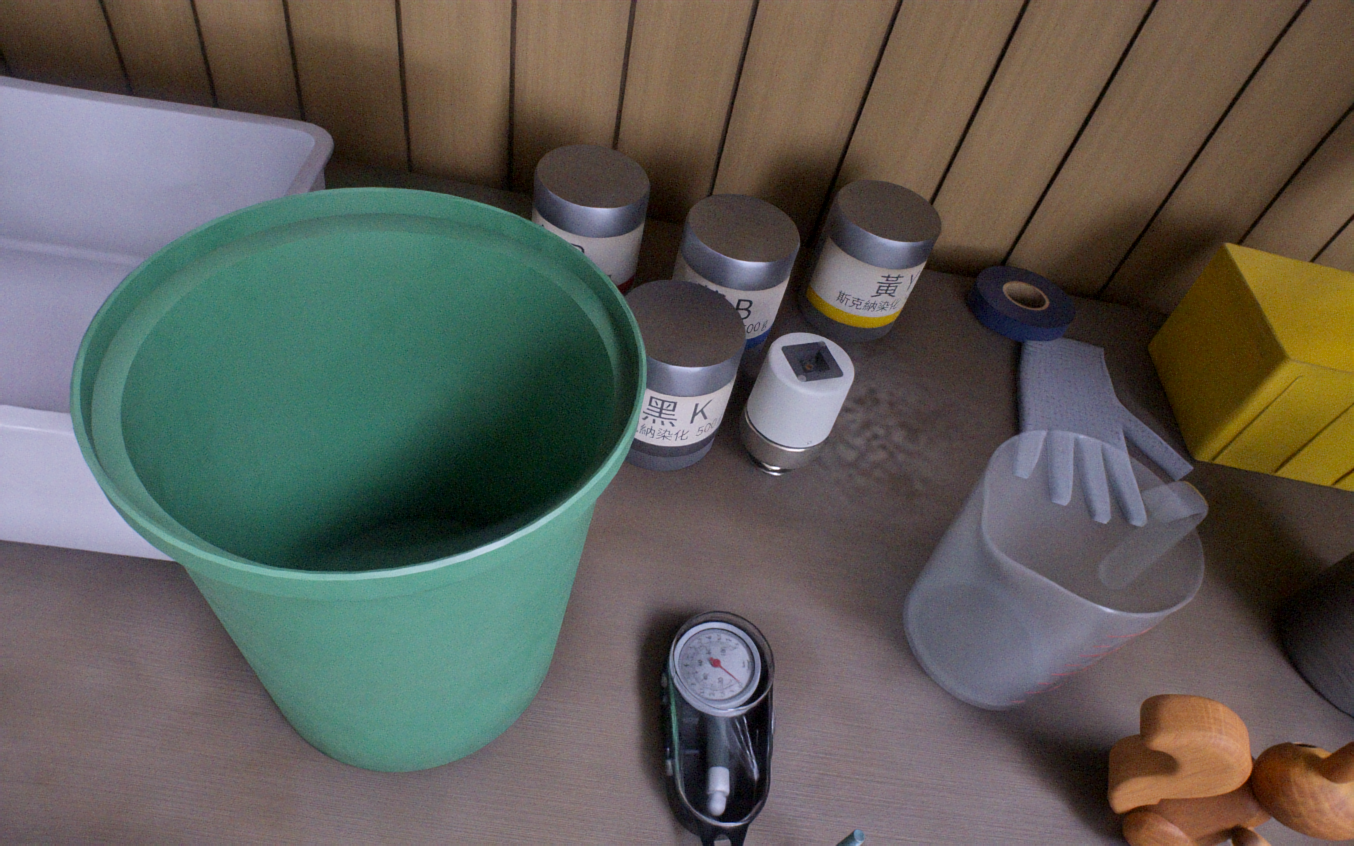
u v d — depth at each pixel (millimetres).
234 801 409
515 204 776
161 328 320
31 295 597
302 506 461
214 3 719
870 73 730
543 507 474
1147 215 805
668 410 539
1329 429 646
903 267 664
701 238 608
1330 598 551
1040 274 867
